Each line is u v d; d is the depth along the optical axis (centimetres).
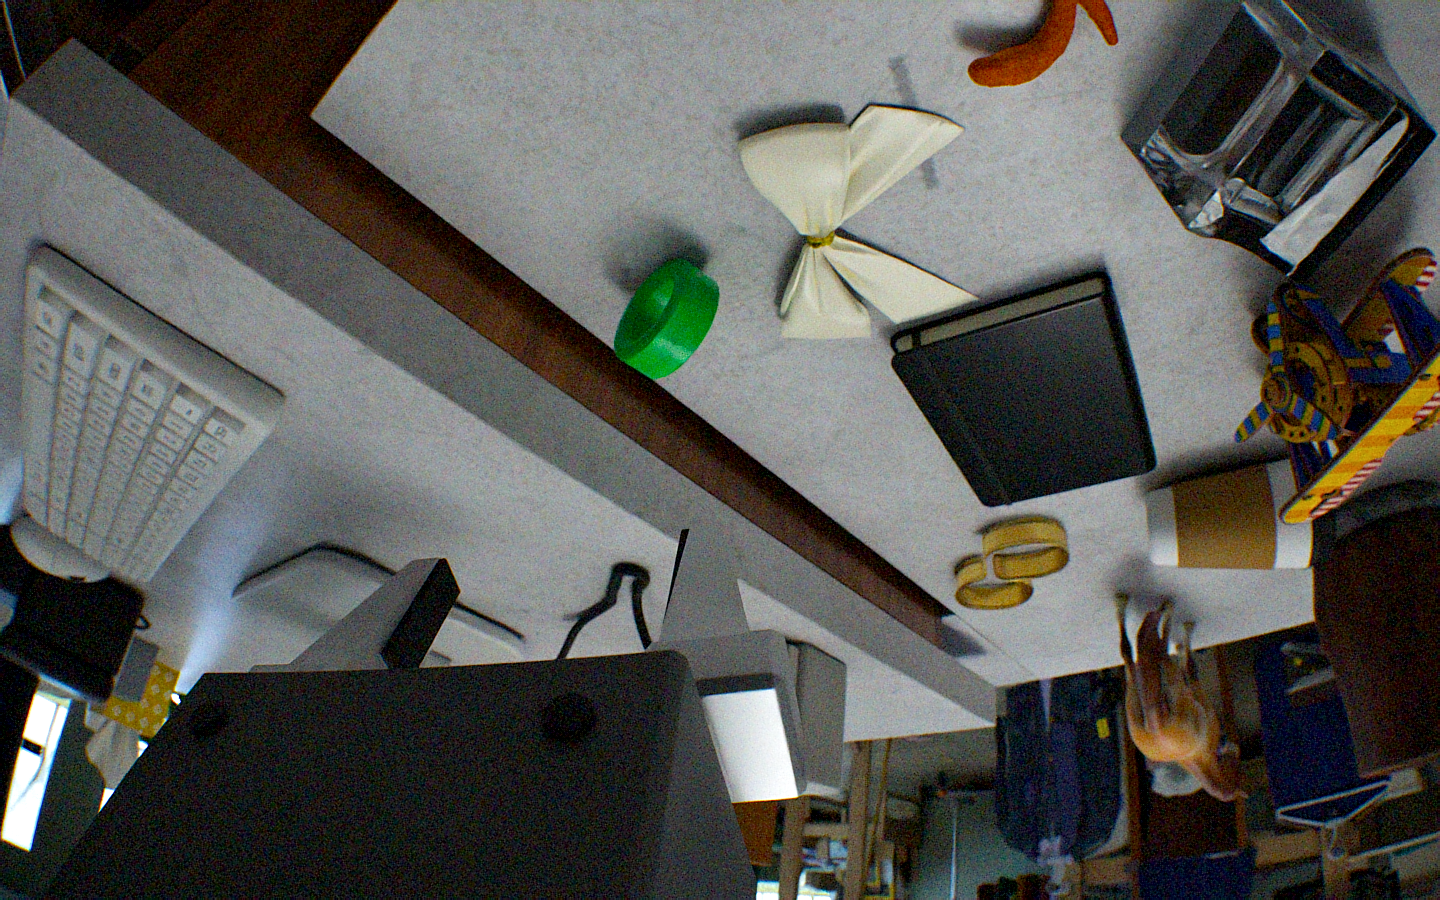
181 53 23.3
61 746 381.8
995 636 63.2
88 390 29.5
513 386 32.8
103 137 20.4
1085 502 43.6
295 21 28.0
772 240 30.1
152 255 24.0
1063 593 54.6
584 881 5.9
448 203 30.1
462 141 27.4
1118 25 20.2
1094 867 228.8
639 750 7.2
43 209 22.0
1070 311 29.0
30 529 53.1
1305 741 190.4
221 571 54.9
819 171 25.2
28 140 19.1
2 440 41.2
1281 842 189.0
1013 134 24.4
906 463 42.3
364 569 45.4
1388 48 17.6
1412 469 36.1
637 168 27.9
